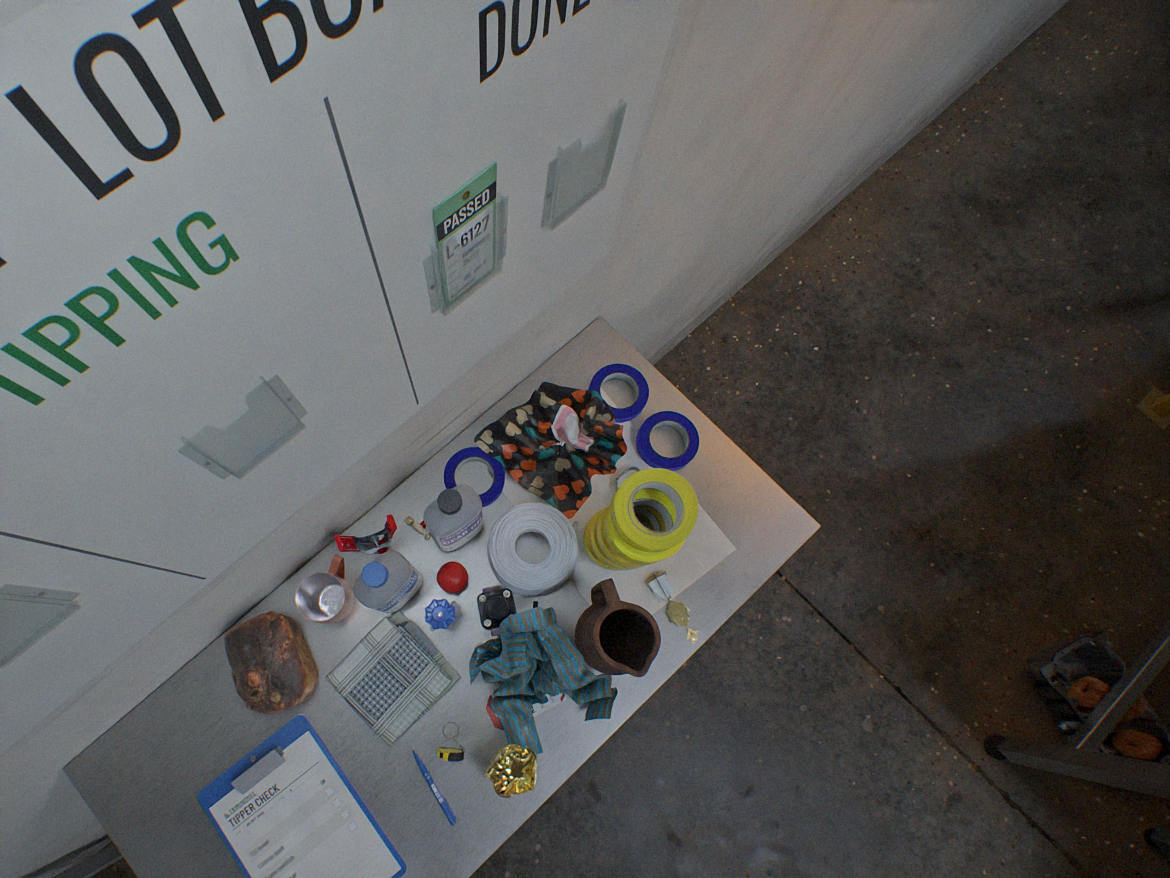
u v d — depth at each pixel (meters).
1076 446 2.086
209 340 0.462
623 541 0.849
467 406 1.058
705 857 1.789
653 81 0.632
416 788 0.998
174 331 0.430
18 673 0.641
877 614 1.953
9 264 0.315
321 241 0.466
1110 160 2.357
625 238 0.975
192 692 1.033
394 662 1.028
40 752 0.891
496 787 0.942
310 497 0.834
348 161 0.424
